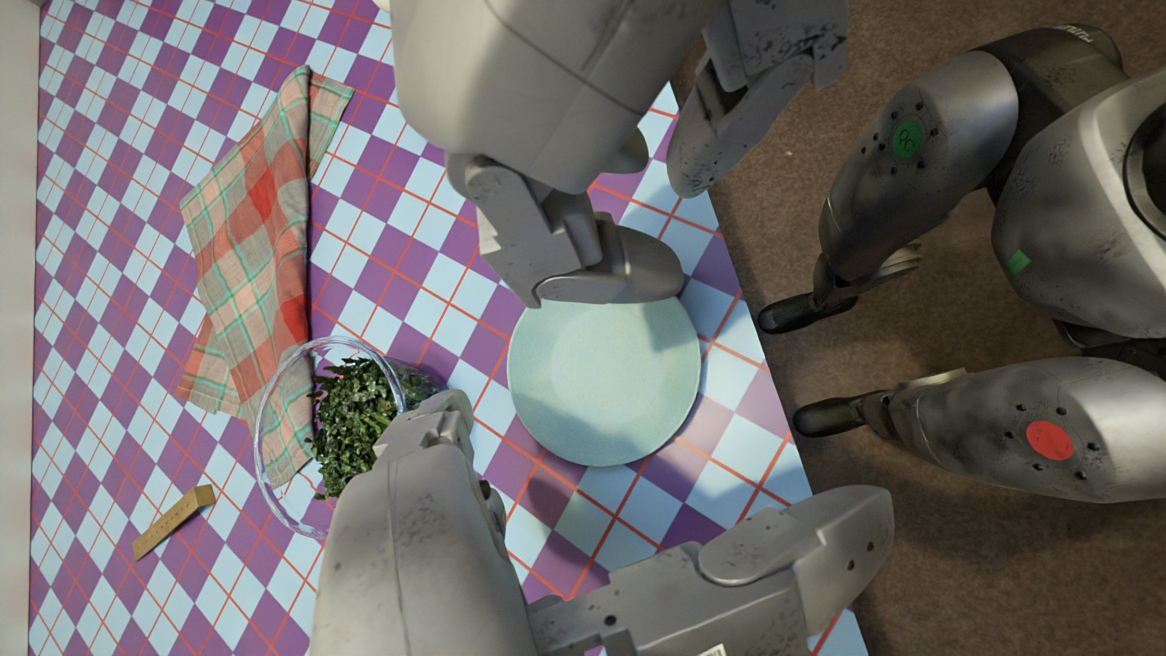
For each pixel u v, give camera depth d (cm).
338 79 37.8
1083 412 25.5
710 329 25.1
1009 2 89.6
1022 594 77.8
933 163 31.0
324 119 37.6
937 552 82.5
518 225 9.4
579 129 7.0
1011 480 31.6
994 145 29.0
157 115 46.3
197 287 39.4
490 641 7.2
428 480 10.4
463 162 7.9
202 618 35.2
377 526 9.1
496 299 30.0
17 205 50.7
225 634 34.2
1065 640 75.3
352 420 28.3
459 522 9.1
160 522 37.2
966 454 34.8
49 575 42.5
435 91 6.5
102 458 42.1
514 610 8.0
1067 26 28.7
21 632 42.0
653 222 27.0
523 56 5.8
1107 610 74.1
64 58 54.6
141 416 40.9
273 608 33.0
